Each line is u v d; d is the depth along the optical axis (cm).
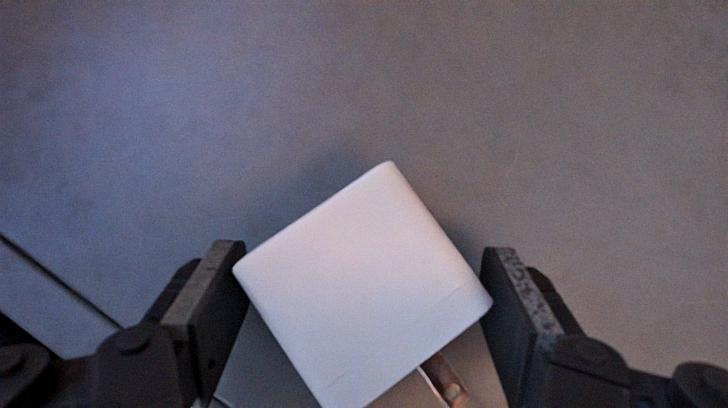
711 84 15.1
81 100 13.4
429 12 14.6
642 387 7.9
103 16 13.8
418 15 14.6
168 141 13.4
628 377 8.1
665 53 15.1
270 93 13.9
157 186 13.2
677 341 13.7
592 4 15.1
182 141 13.5
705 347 13.8
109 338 8.0
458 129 14.2
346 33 14.3
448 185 13.9
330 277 10.1
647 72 14.9
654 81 14.9
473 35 14.6
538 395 8.5
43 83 13.4
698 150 14.7
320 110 13.9
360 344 10.0
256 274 10.1
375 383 9.9
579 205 14.1
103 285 12.7
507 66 14.6
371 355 9.9
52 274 12.8
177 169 13.3
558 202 14.1
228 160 13.5
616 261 13.9
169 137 13.4
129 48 13.7
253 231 13.2
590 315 13.6
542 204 14.0
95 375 7.2
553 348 8.0
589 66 14.8
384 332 10.0
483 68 14.5
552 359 7.8
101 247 12.9
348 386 9.8
